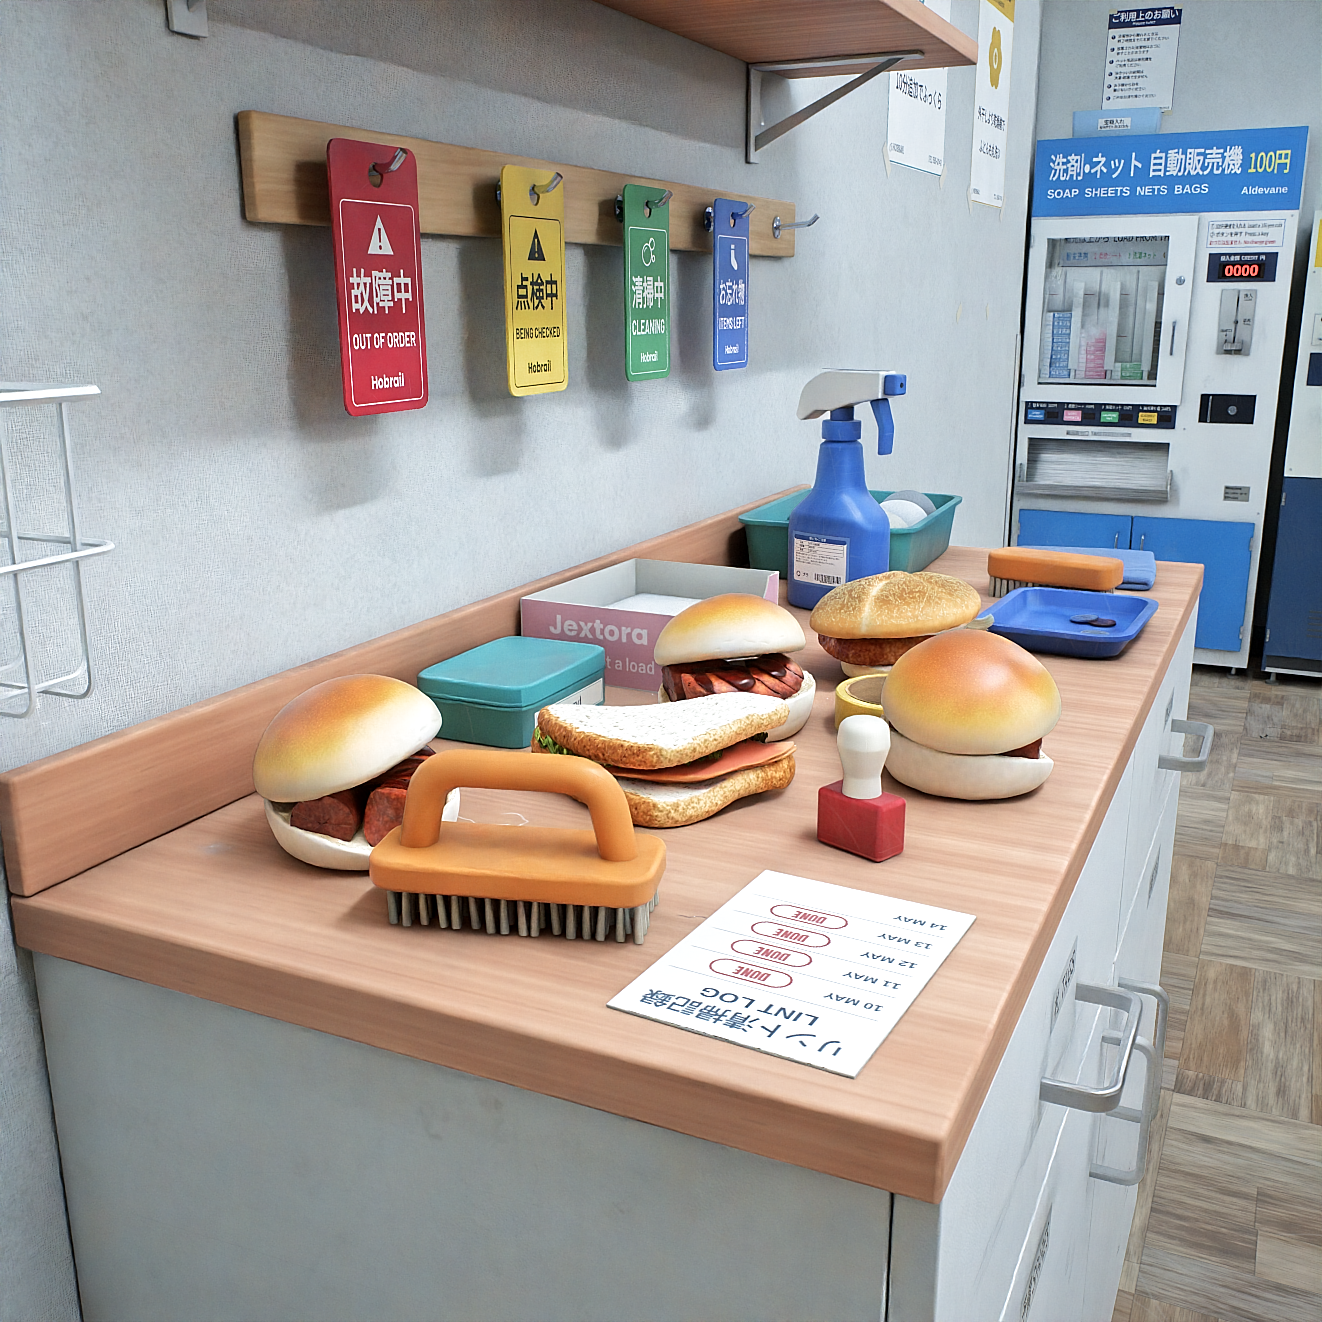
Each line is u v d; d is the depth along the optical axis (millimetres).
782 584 1313
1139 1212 1702
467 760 587
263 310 750
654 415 1210
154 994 619
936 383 2096
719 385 1334
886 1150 459
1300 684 4001
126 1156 658
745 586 1096
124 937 606
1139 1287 1573
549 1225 547
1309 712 3733
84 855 657
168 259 684
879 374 1121
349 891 637
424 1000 539
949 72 1967
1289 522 3856
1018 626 1049
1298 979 2279
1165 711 1153
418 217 803
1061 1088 665
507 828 623
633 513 1193
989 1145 546
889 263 1804
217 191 709
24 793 622
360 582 854
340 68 785
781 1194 493
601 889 569
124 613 684
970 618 946
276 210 731
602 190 1051
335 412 814
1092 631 1100
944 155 1992
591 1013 528
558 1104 529
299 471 791
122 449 671
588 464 1109
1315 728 3595
